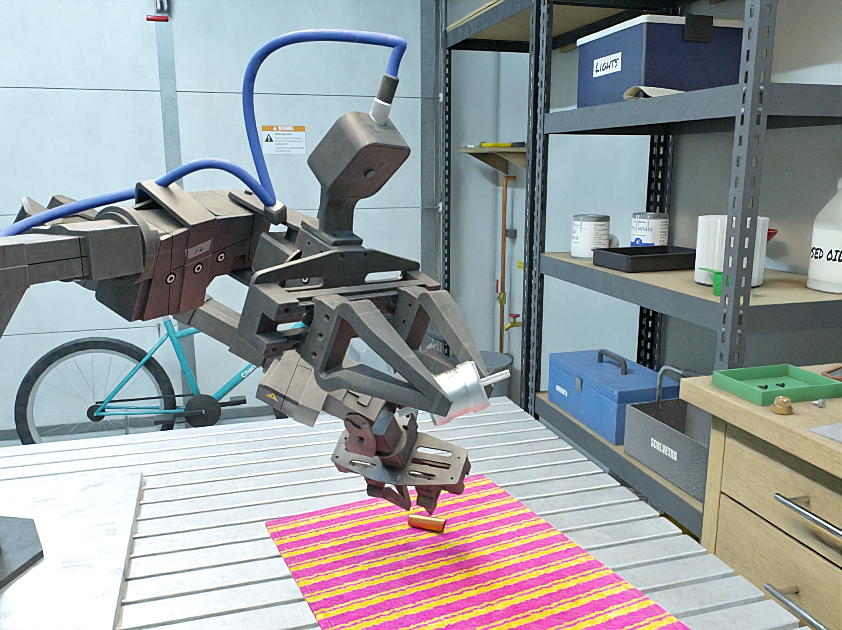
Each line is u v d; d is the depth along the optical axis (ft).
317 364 1.318
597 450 6.361
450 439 3.836
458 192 12.157
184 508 3.059
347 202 1.458
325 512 2.994
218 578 2.541
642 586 2.490
